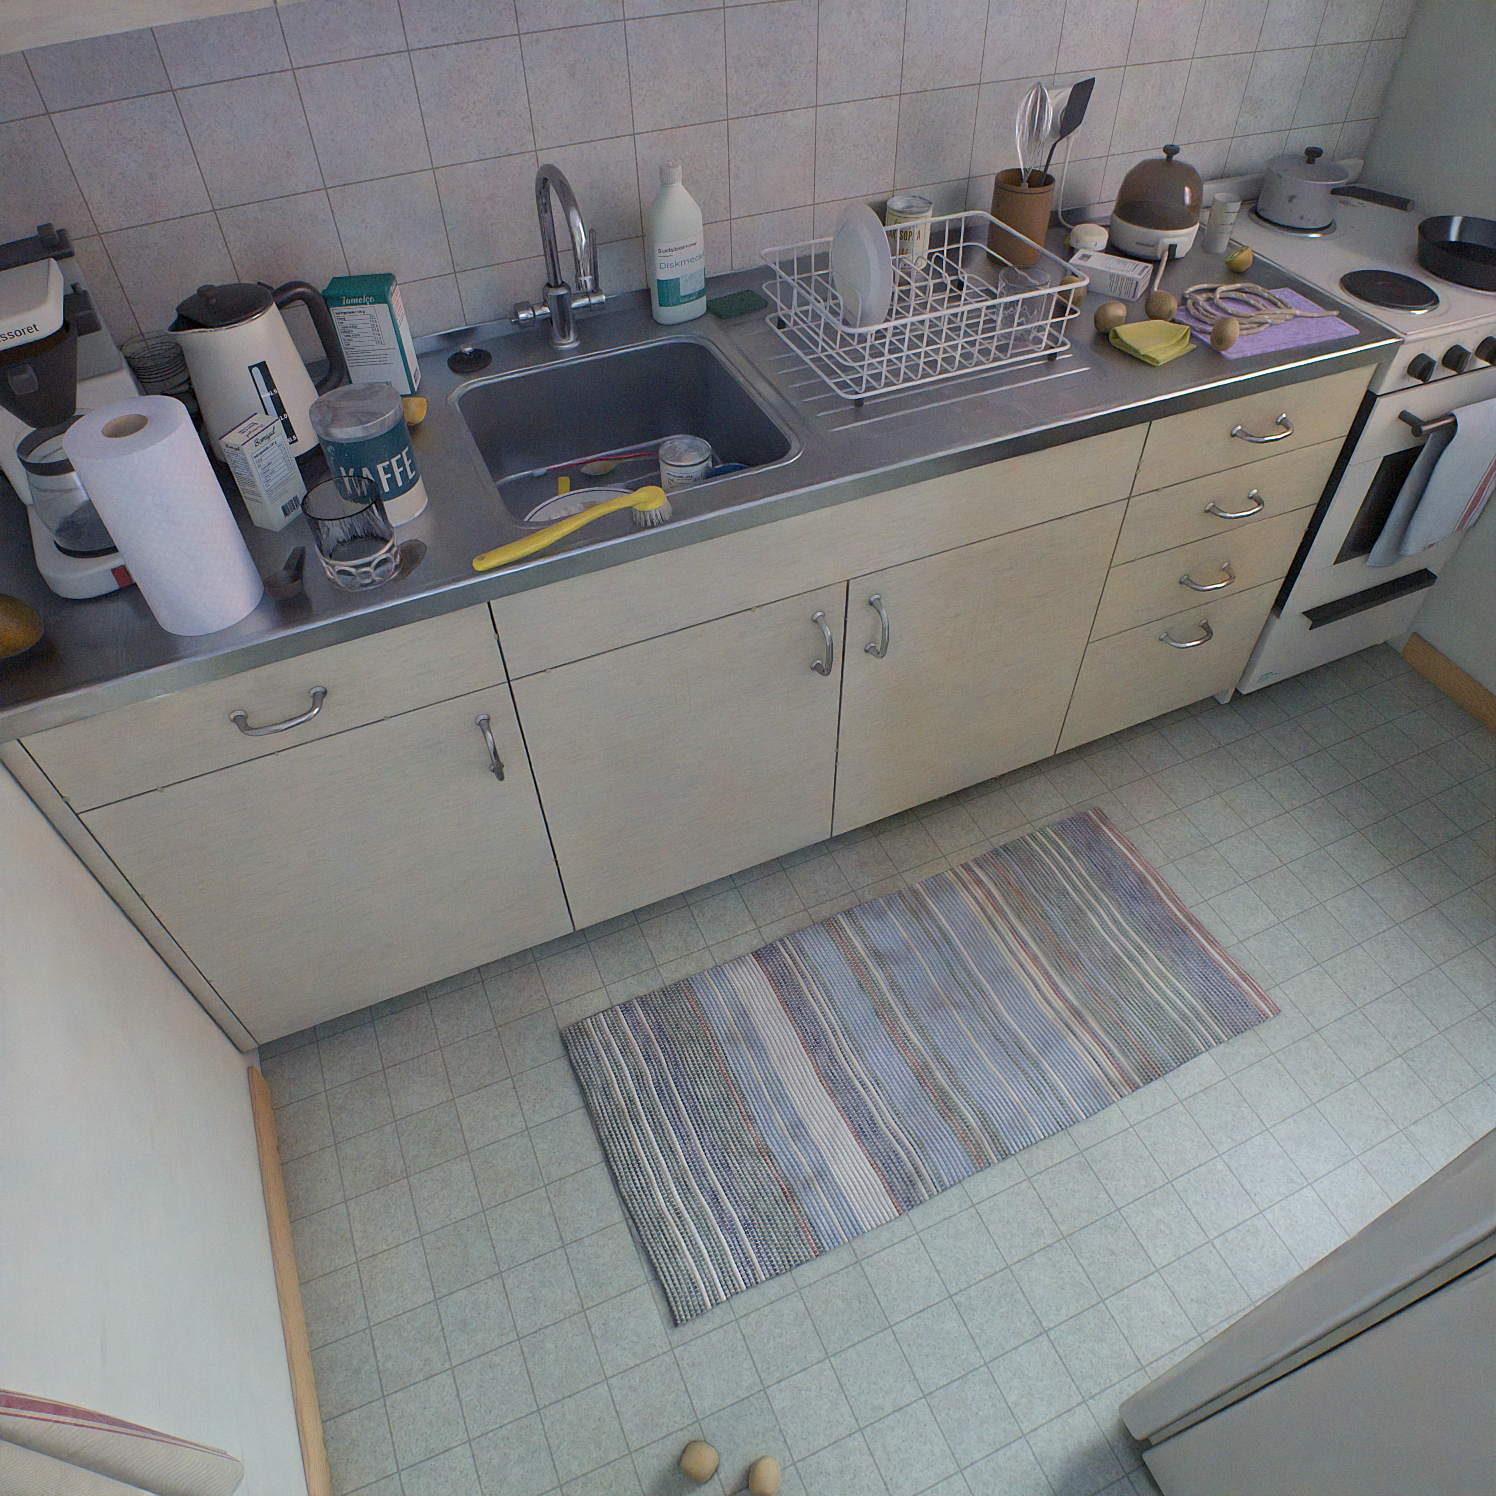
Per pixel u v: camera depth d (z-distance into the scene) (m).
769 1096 1.697
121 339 1.396
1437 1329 0.722
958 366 1.534
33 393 1.046
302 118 1.307
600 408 1.618
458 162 1.422
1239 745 2.205
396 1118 1.684
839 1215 1.562
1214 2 1.700
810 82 1.538
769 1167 1.617
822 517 1.381
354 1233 1.559
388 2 1.257
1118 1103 1.678
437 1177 1.618
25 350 1.095
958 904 1.940
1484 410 1.702
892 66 1.570
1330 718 2.253
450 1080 1.728
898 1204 1.571
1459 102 1.852
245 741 1.247
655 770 1.597
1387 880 1.960
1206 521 1.736
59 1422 0.734
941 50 1.581
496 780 1.471
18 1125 0.914
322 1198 1.596
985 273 1.743
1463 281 1.705
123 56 1.181
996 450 1.394
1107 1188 1.585
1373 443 1.742
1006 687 1.830
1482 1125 1.628
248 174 1.325
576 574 1.253
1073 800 2.112
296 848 1.402
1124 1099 1.682
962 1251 1.528
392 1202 1.591
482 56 1.342
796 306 1.609
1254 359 1.531
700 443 1.501
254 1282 1.362
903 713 1.758
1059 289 1.431
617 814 1.633
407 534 1.263
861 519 1.413
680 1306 1.478
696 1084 1.713
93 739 1.157
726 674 1.515
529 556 1.226
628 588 1.330
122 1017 1.238
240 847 1.359
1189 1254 1.514
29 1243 0.862
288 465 1.256
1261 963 1.846
